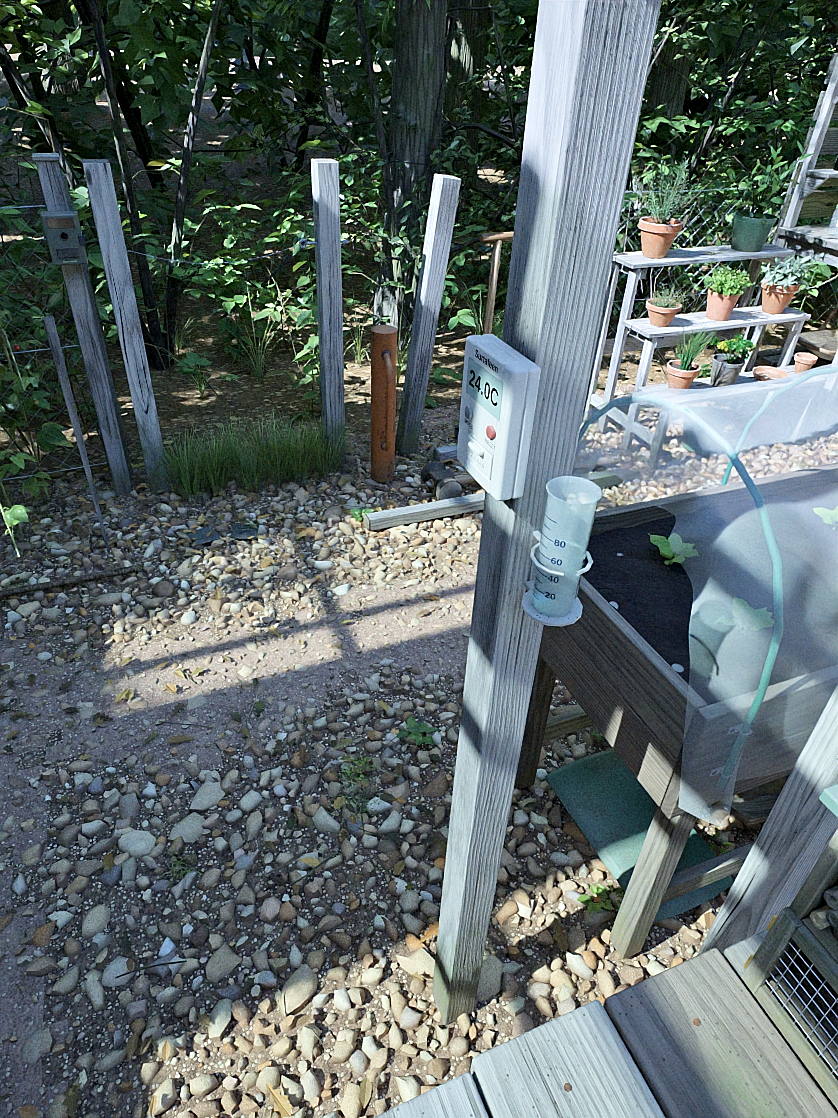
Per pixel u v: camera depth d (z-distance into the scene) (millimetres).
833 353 3306
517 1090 585
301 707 1914
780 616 897
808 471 1544
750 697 993
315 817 1637
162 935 1428
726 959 683
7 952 1387
